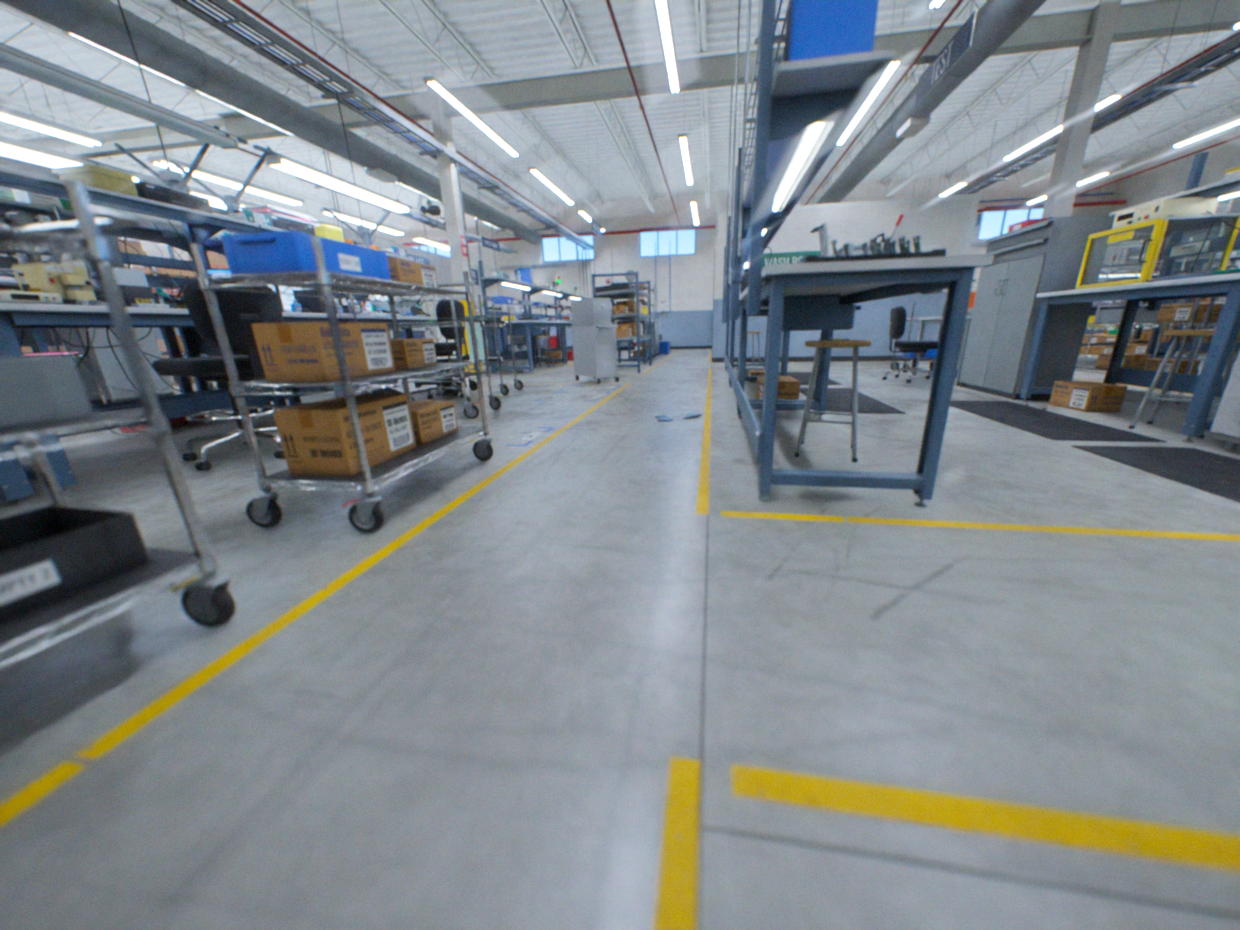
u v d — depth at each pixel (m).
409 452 1.900
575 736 0.777
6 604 0.816
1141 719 0.785
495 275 7.054
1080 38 4.834
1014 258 3.951
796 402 3.340
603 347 5.686
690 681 0.892
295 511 1.804
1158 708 0.806
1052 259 3.577
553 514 1.716
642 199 13.298
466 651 0.991
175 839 0.632
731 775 0.704
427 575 1.305
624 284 6.730
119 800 0.687
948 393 1.558
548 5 4.607
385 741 0.776
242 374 2.466
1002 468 2.127
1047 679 0.877
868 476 1.697
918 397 4.173
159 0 5.083
